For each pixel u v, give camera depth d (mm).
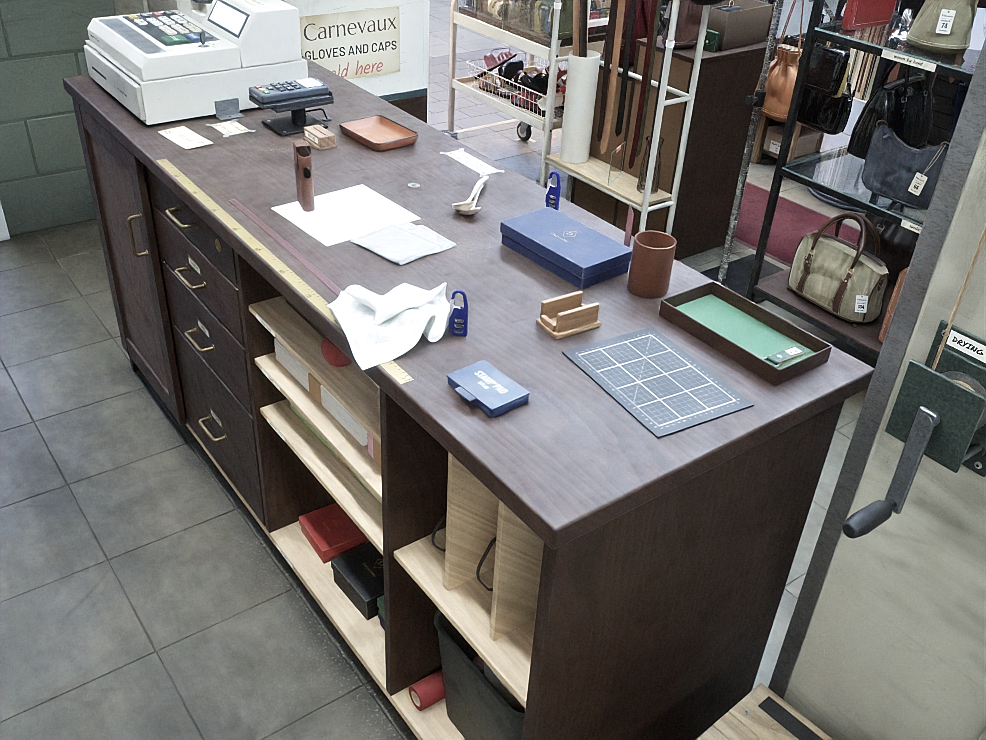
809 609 1487
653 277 1580
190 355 2327
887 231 3140
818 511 2551
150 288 2366
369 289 1581
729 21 3338
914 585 1309
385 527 1622
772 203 2957
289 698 1970
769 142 4715
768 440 1387
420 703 1827
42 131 3546
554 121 3948
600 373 1397
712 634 1618
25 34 3355
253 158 2043
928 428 1111
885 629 1375
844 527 1142
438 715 1839
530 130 4797
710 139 3540
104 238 2620
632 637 1430
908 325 1192
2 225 3607
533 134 4946
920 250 1148
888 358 1231
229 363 2077
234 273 1865
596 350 1450
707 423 1309
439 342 1452
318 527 2196
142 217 2224
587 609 1299
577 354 1438
